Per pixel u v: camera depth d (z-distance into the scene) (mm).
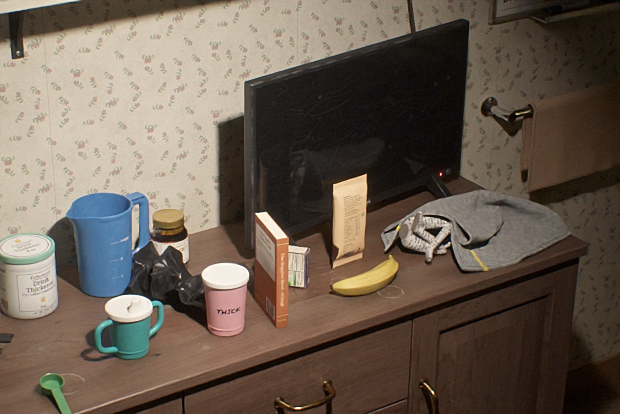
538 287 2739
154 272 2539
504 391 2802
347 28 2832
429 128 2858
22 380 2289
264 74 2760
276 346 2396
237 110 2756
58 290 2559
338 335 2464
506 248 2707
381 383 2590
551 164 3204
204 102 2705
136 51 2578
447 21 2975
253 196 2587
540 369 2849
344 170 2728
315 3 2765
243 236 2764
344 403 2555
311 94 2597
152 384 2284
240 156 2802
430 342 2623
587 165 3272
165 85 2641
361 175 2767
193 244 2731
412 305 2541
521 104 3194
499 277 2645
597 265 3566
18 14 2416
